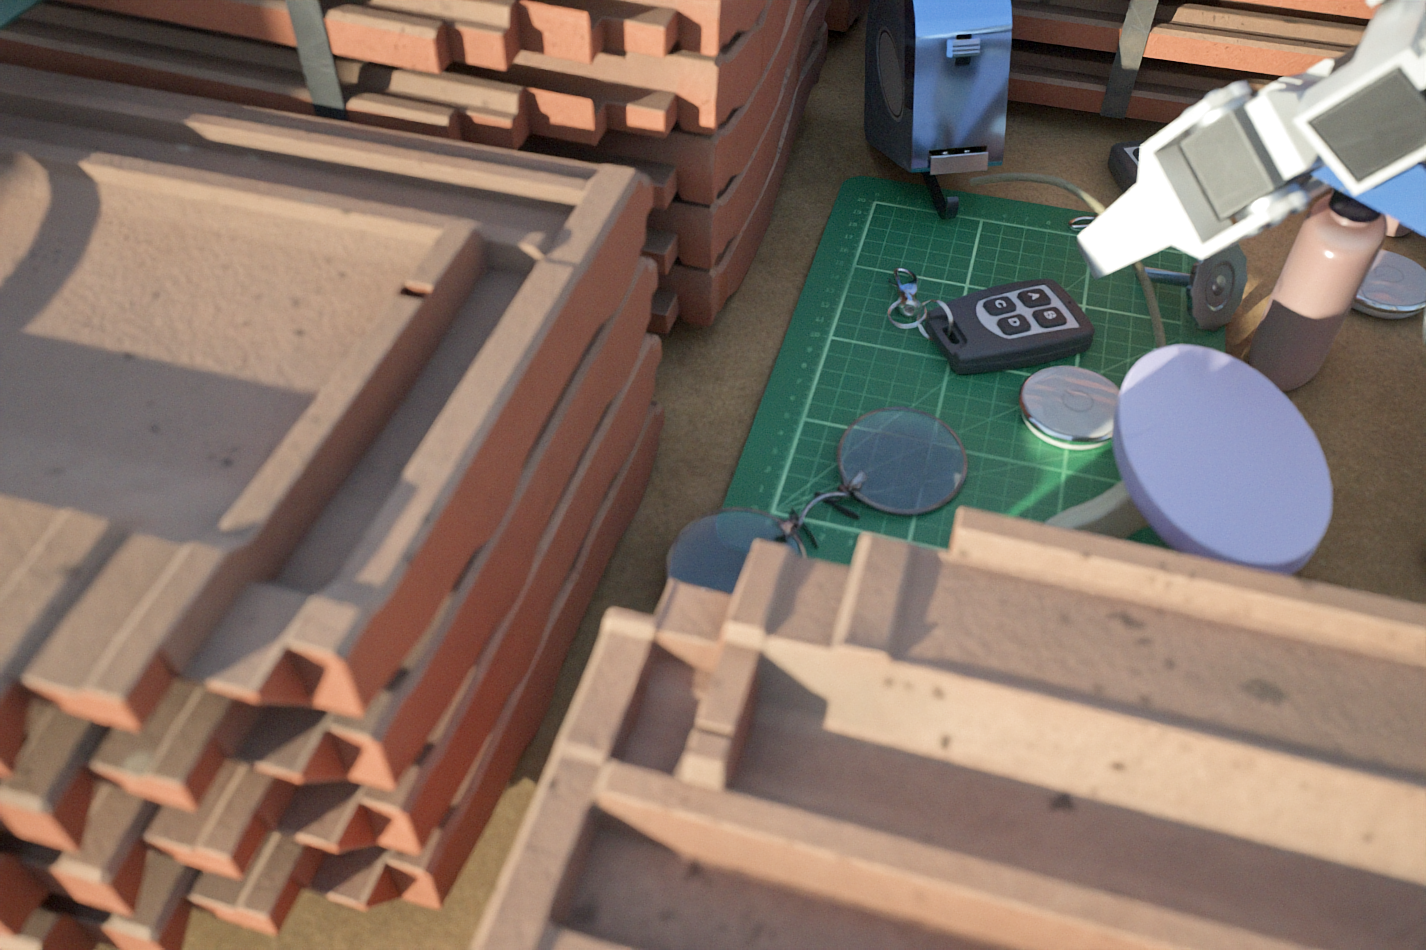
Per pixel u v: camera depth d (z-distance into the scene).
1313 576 0.427
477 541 0.299
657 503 0.448
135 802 0.282
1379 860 0.258
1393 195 0.372
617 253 0.359
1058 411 0.464
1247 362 0.502
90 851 0.276
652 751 0.275
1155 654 0.276
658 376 0.494
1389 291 0.519
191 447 0.294
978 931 0.251
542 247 0.336
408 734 0.281
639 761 0.272
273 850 0.308
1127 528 0.415
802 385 0.488
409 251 0.340
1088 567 0.290
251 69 0.422
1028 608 0.285
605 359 0.368
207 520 0.266
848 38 0.685
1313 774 0.255
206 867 0.283
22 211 0.358
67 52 0.429
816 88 0.648
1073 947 0.246
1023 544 0.291
